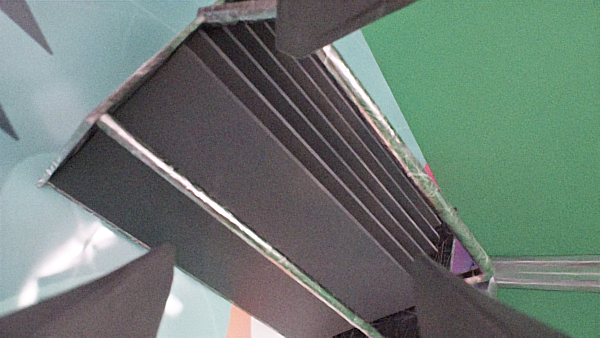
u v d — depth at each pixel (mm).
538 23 392
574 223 500
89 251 210
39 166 202
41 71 212
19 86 203
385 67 520
